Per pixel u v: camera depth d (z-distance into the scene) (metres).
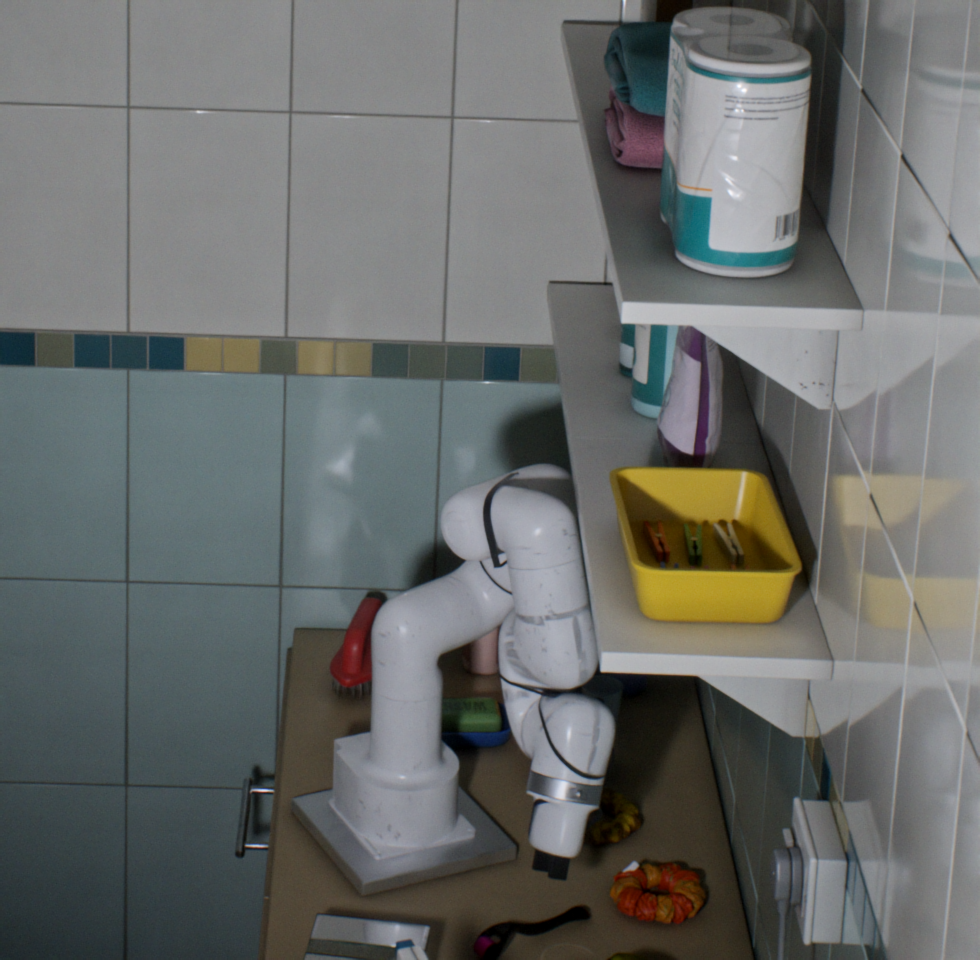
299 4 3.310
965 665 1.909
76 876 3.689
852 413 2.383
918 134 2.128
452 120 3.356
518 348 3.446
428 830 3.014
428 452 3.492
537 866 2.829
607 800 3.133
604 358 3.150
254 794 3.649
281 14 3.314
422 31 3.319
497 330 3.439
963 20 1.978
